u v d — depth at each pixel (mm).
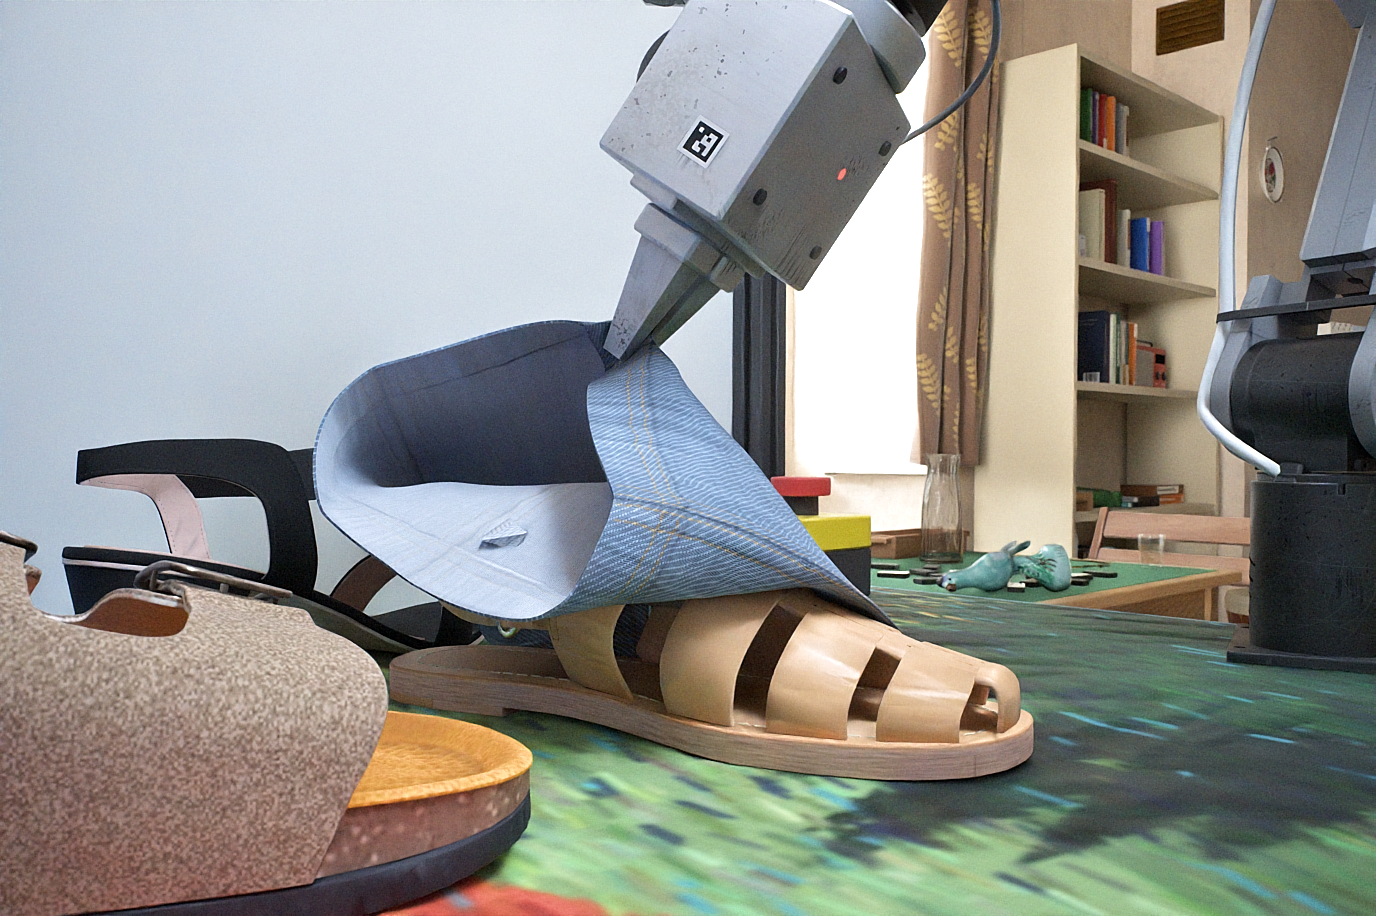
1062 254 2834
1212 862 281
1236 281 3423
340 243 668
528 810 281
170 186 601
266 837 233
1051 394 2858
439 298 715
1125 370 3177
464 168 726
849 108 426
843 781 348
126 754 224
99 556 427
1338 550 529
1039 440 2882
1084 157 2925
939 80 2757
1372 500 527
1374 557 528
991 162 2884
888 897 258
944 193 2763
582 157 792
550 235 774
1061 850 289
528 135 760
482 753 299
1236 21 3417
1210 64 3471
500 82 744
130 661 230
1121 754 380
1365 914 249
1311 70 3750
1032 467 2896
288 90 645
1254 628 562
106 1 577
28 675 220
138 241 590
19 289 552
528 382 478
